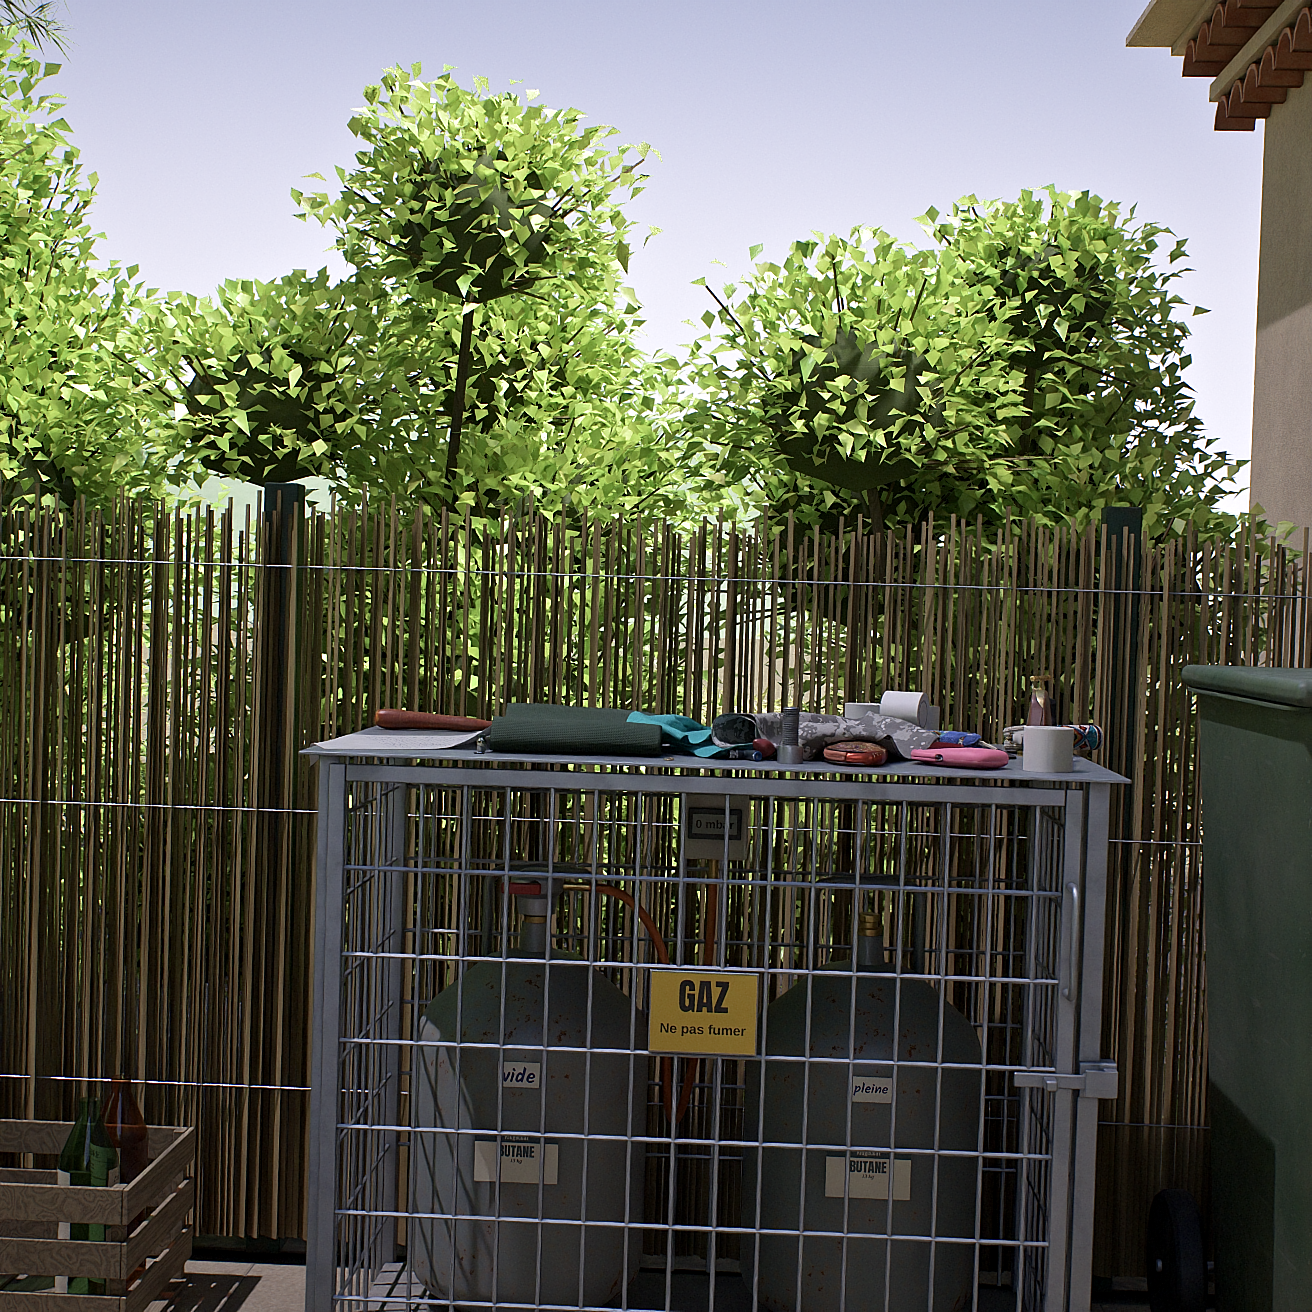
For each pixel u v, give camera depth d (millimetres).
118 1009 2809
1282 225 6453
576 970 2426
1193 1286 2498
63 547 2786
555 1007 2365
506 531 3150
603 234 3136
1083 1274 2215
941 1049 2205
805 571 2739
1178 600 2726
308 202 3085
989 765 2236
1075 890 2155
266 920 2797
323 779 2239
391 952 2687
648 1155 2689
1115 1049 2742
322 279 3150
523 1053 2326
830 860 2664
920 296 2997
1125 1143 2746
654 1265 2817
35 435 3223
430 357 3139
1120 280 3253
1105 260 3172
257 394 3101
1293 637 2716
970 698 3041
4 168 3214
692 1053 2219
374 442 3199
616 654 2761
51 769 2807
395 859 2671
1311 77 6165
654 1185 2778
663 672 2757
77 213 3717
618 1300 2484
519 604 2766
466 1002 2390
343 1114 2803
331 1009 2233
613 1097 2371
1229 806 2399
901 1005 2365
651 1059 2777
